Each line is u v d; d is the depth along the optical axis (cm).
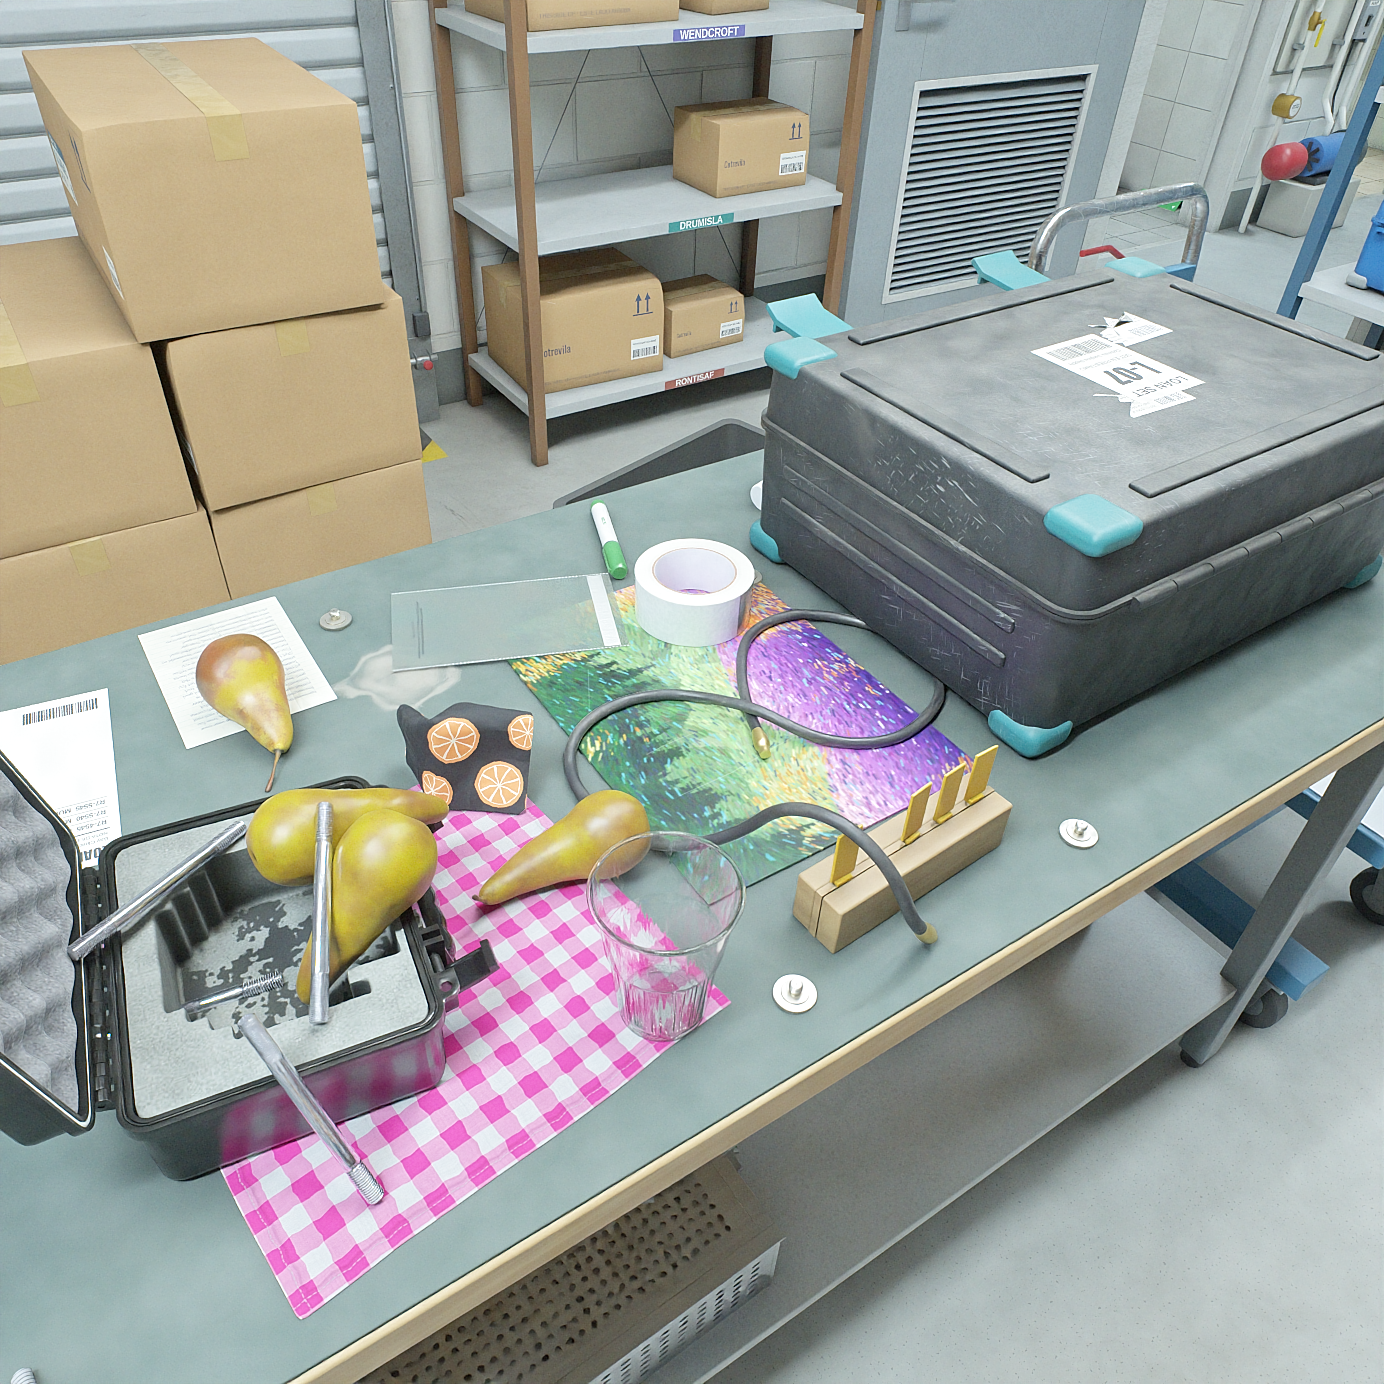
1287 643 106.3
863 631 105.3
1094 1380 127.7
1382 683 101.9
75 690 94.4
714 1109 66.7
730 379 339.5
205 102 157.5
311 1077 60.1
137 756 88.5
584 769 89.2
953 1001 76.3
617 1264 106.0
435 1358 99.1
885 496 94.5
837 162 347.6
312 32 243.3
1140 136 509.8
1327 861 129.5
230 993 69.5
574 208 278.0
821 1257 118.0
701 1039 70.4
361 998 63.9
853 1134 129.0
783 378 101.4
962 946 76.8
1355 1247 140.7
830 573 105.5
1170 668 97.6
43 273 185.4
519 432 307.0
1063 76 357.3
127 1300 57.2
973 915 79.0
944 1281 135.6
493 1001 71.9
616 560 110.0
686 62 301.3
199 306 165.7
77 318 171.0
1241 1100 156.1
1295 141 473.6
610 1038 70.1
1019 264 128.8
